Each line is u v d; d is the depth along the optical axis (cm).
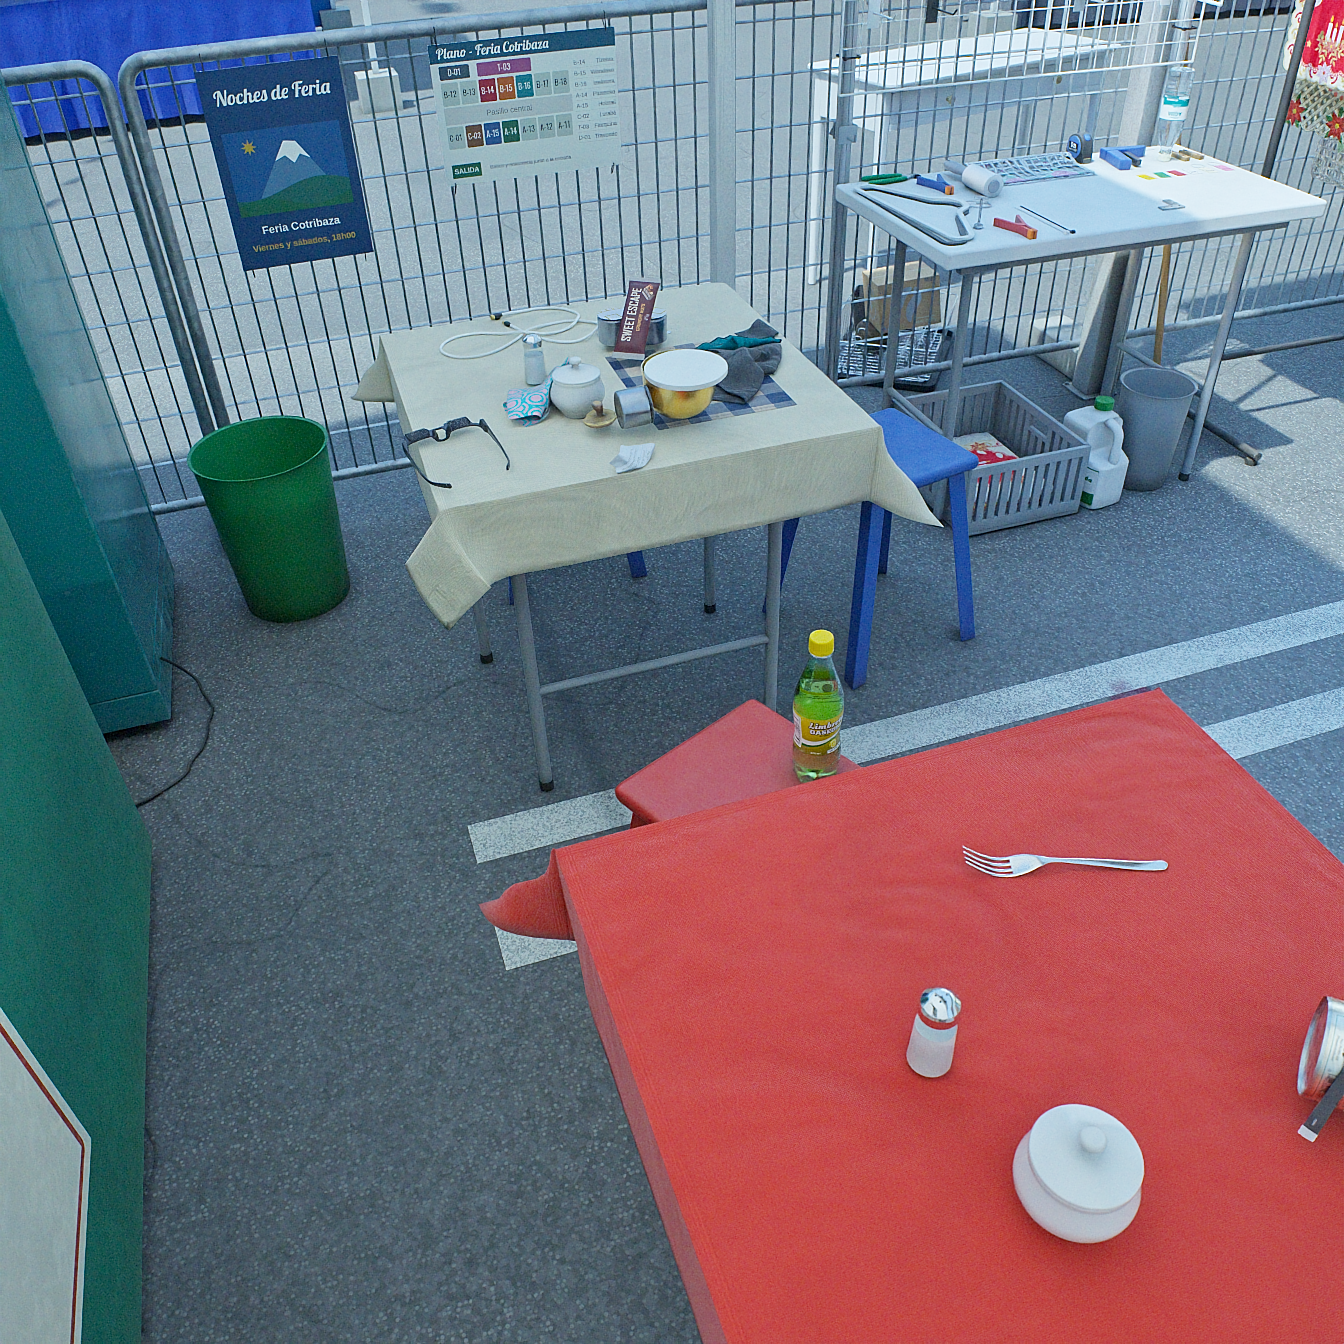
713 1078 91.3
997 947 100.3
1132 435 292.0
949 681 241.7
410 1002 183.2
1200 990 95.9
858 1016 95.4
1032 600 263.5
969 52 392.2
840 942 101.4
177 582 282.9
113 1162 144.2
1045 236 239.0
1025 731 122.3
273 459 269.4
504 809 216.7
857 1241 80.6
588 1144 163.0
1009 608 261.4
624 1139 163.4
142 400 369.4
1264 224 253.2
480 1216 155.2
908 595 266.8
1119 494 294.2
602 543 175.9
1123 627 254.2
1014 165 276.5
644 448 172.7
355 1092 170.8
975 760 119.1
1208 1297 76.4
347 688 247.2
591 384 180.9
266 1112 168.5
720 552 284.2
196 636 264.5
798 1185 84.1
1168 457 294.8
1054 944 100.3
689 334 210.7
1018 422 306.3
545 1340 142.2
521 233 271.9
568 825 212.8
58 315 215.8
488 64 245.6
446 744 231.8
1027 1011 95.0
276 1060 175.5
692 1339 141.7
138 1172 152.9
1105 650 248.0
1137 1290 77.0
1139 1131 86.2
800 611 263.4
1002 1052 92.1
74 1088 137.1
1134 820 111.5
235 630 265.8
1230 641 248.7
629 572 278.6
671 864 109.4
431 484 169.3
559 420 184.7
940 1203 82.5
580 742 230.9
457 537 166.0
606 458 173.9
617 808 215.8
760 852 110.2
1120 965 98.2
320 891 202.3
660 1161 87.6
